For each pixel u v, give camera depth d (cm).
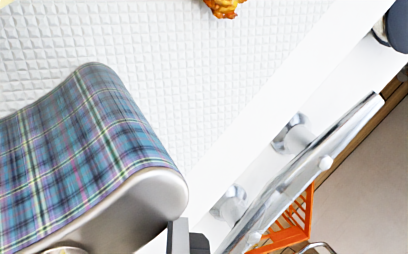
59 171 15.2
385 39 28.2
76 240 13.3
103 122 15.7
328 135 28.3
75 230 13.1
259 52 22.8
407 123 136.7
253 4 21.2
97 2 18.6
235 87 23.3
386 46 29.7
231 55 22.2
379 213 130.6
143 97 21.7
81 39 19.2
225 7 19.3
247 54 22.6
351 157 145.3
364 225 132.2
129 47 20.1
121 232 13.8
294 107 25.8
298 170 28.8
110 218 13.3
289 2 21.9
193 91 22.5
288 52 23.4
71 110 17.5
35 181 15.3
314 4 22.5
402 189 128.9
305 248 91.8
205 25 20.9
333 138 28.2
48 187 14.8
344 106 32.7
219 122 24.2
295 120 30.7
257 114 25.0
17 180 15.7
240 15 21.3
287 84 24.7
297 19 22.6
